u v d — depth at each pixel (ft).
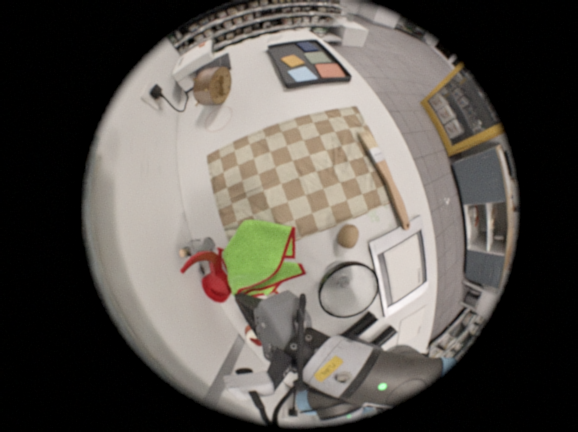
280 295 0.456
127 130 0.405
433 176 4.026
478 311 1.919
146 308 0.349
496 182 1.633
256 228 0.987
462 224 3.960
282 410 0.468
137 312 0.273
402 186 1.036
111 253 0.260
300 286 1.010
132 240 0.442
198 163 1.043
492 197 1.957
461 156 4.076
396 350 0.324
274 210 1.027
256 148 1.043
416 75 4.255
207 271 1.012
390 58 4.287
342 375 0.186
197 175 1.040
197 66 0.792
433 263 1.011
